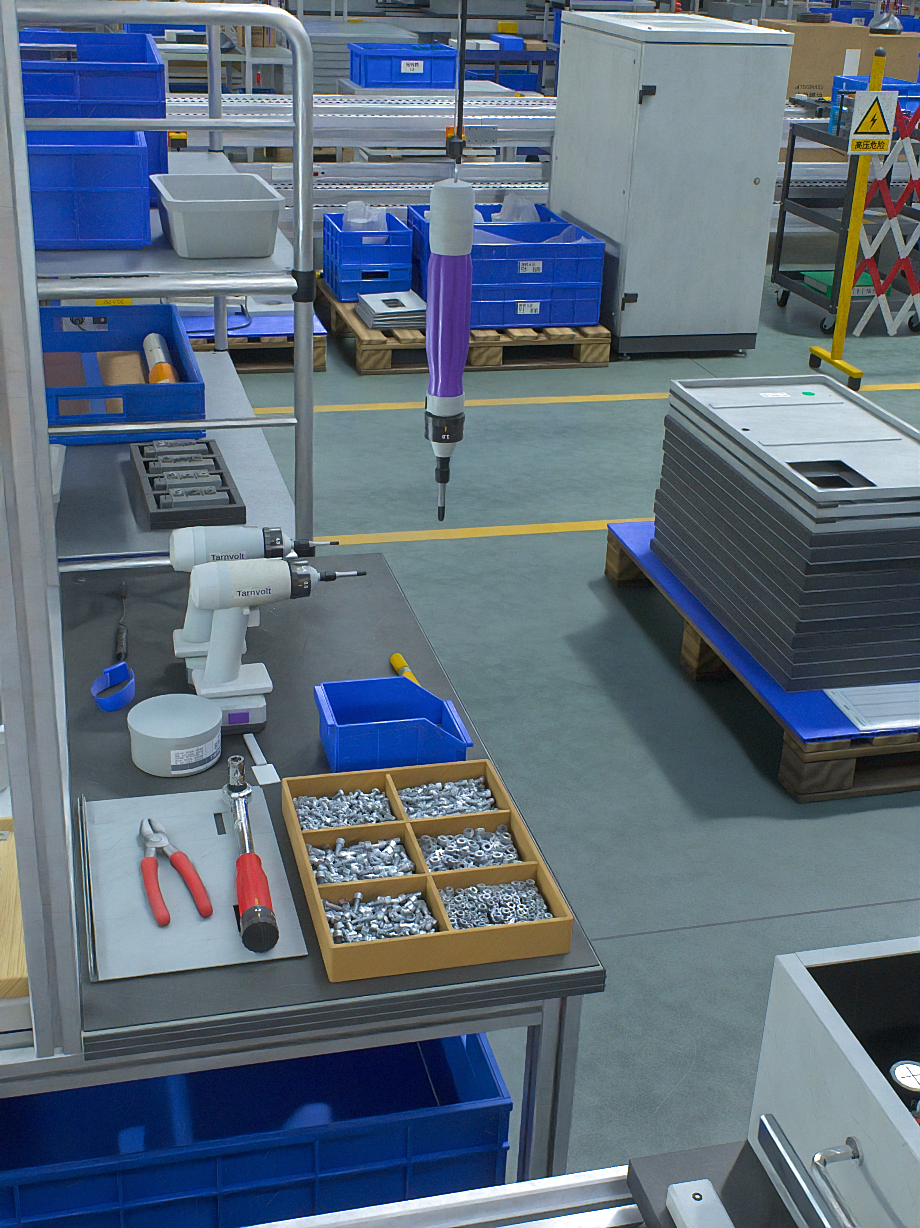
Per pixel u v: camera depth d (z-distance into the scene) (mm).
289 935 1451
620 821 3059
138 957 1413
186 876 1512
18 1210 1479
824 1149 1041
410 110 7776
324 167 7219
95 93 2501
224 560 1847
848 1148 1042
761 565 3341
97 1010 1350
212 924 1463
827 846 3004
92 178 2224
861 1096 1035
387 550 4294
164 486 2493
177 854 1539
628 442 5247
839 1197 1002
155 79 2511
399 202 7990
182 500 2413
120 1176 1492
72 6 1964
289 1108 1861
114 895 1499
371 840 1577
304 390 2247
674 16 6476
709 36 5726
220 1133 1819
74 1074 1350
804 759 3101
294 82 2074
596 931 2726
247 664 1849
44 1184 1484
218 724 1721
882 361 6337
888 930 2761
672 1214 1145
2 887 1500
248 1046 1393
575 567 4232
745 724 3445
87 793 1673
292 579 1770
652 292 6092
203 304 5996
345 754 1694
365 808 1628
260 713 1794
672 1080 2385
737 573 3463
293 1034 1389
